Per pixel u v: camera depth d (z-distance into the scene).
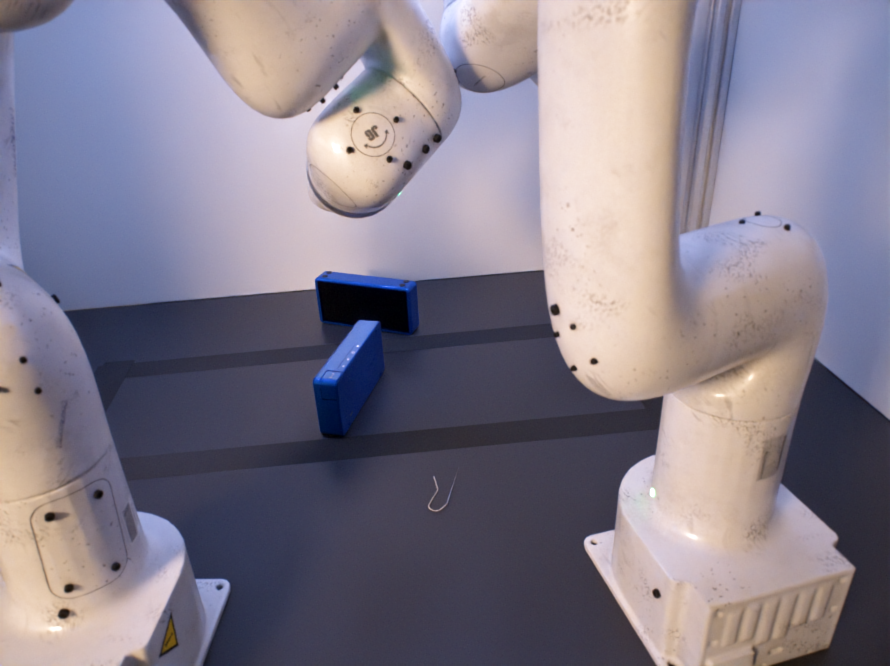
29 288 0.366
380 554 0.556
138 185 0.925
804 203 0.789
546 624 0.491
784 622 0.433
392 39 0.436
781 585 0.420
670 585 0.429
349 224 0.985
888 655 0.459
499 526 0.578
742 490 0.427
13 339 0.337
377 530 0.580
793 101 0.792
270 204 0.958
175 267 0.984
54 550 0.388
